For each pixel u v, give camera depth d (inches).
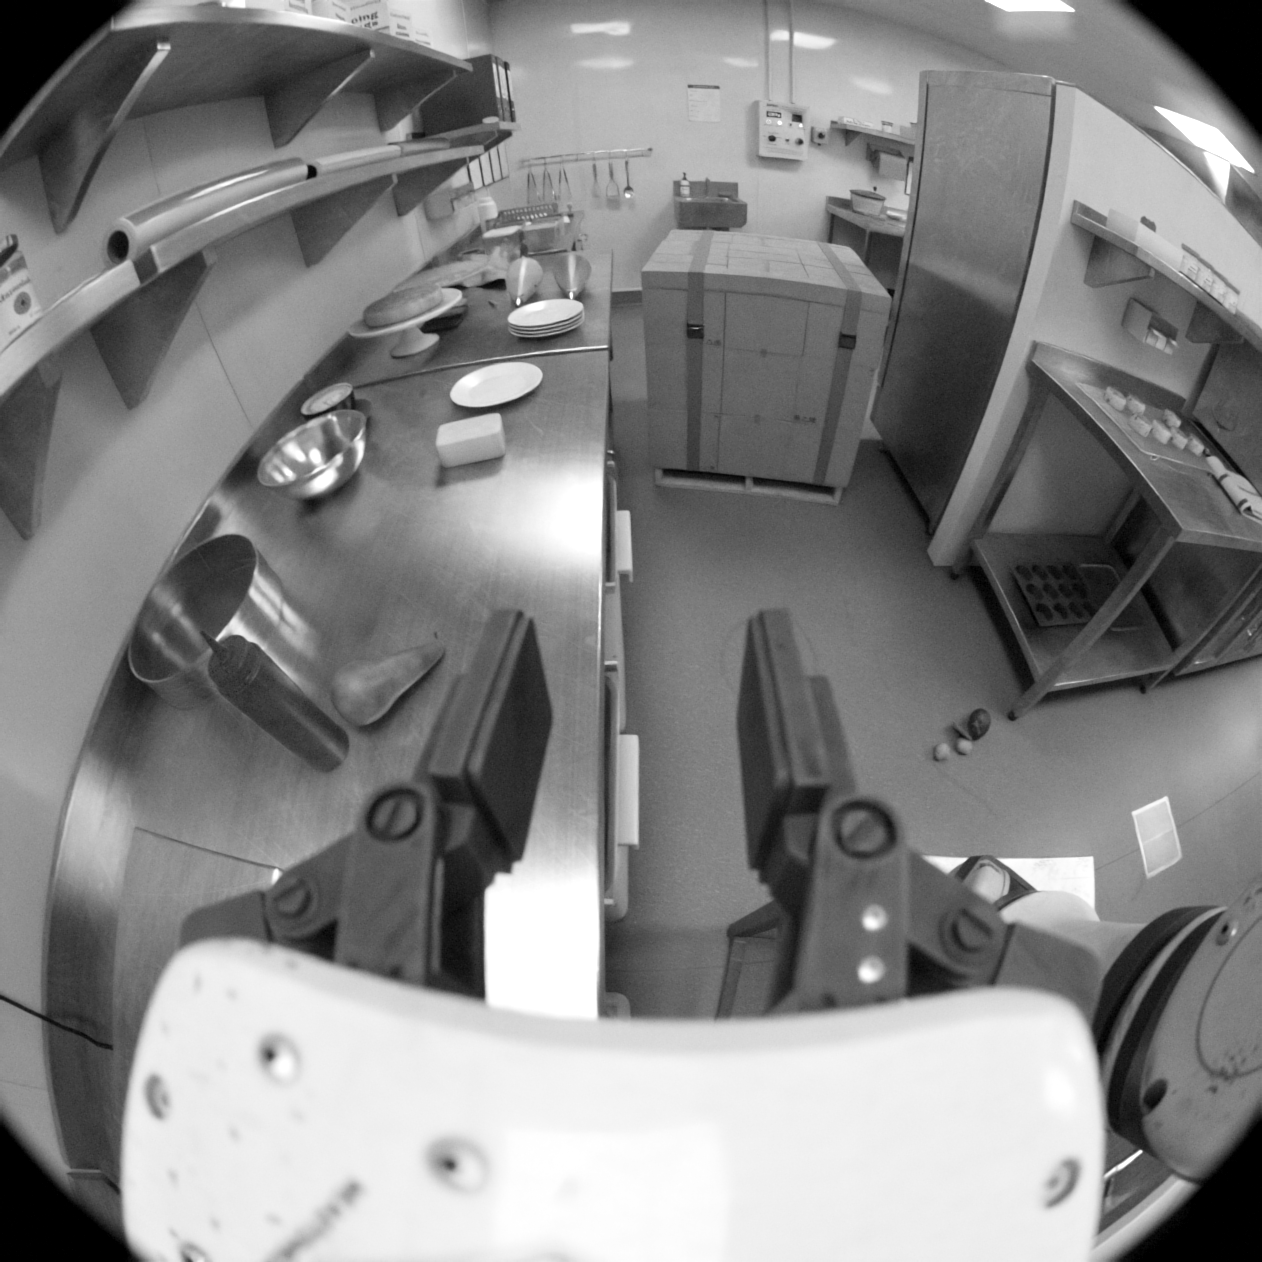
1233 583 32.61
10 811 9.65
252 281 26.92
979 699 55.39
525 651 3.66
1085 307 33.29
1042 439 48.84
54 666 14.20
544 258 59.43
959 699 55.71
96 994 9.81
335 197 28.61
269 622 21.64
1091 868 13.31
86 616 16.69
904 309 63.58
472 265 47.13
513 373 34.87
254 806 16.62
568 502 25.80
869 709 56.15
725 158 96.94
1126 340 34.50
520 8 56.46
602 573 22.94
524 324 37.98
